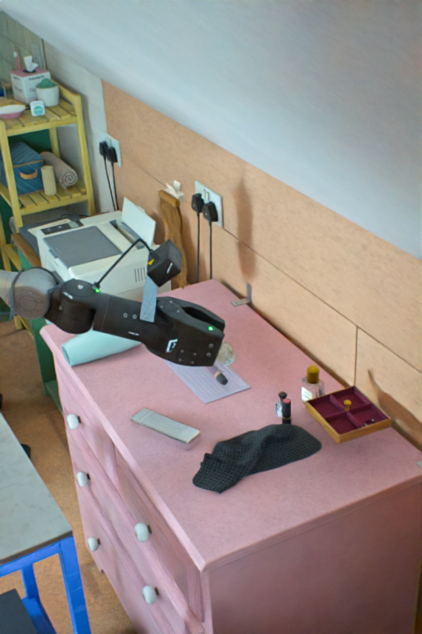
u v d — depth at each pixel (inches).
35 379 134.62
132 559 77.42
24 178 124.29
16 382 134.21
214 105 48.98
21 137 137.97
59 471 114.63
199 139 89.86
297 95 27.86
